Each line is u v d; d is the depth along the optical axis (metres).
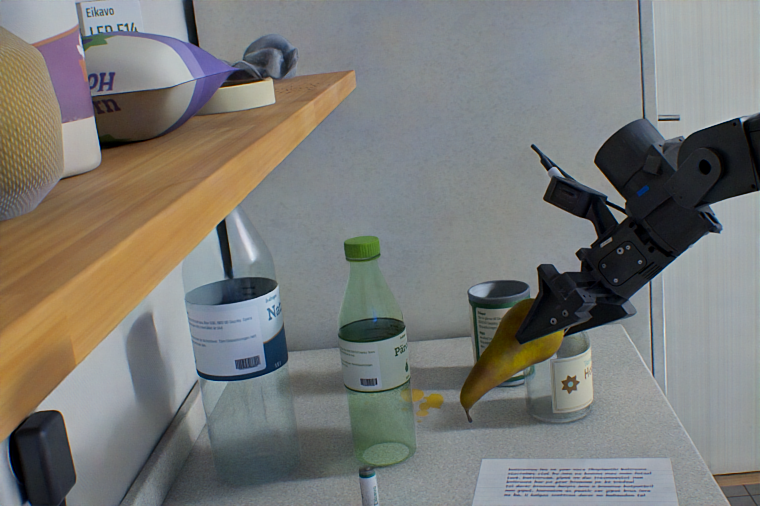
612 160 0.818
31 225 0.326
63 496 0.548
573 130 1.183
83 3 0.681
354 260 0.869
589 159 1.191
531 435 0.937
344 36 1.168
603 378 1.056
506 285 1.101
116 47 0.525
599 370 1.080
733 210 2.339
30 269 0.258
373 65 1.175
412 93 1.182
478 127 1.188
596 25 1.148
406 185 1.213
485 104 1.180
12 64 0.327
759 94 2.262
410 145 1.199
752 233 2.352
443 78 1.175
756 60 2.241
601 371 1.077
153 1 1.047
